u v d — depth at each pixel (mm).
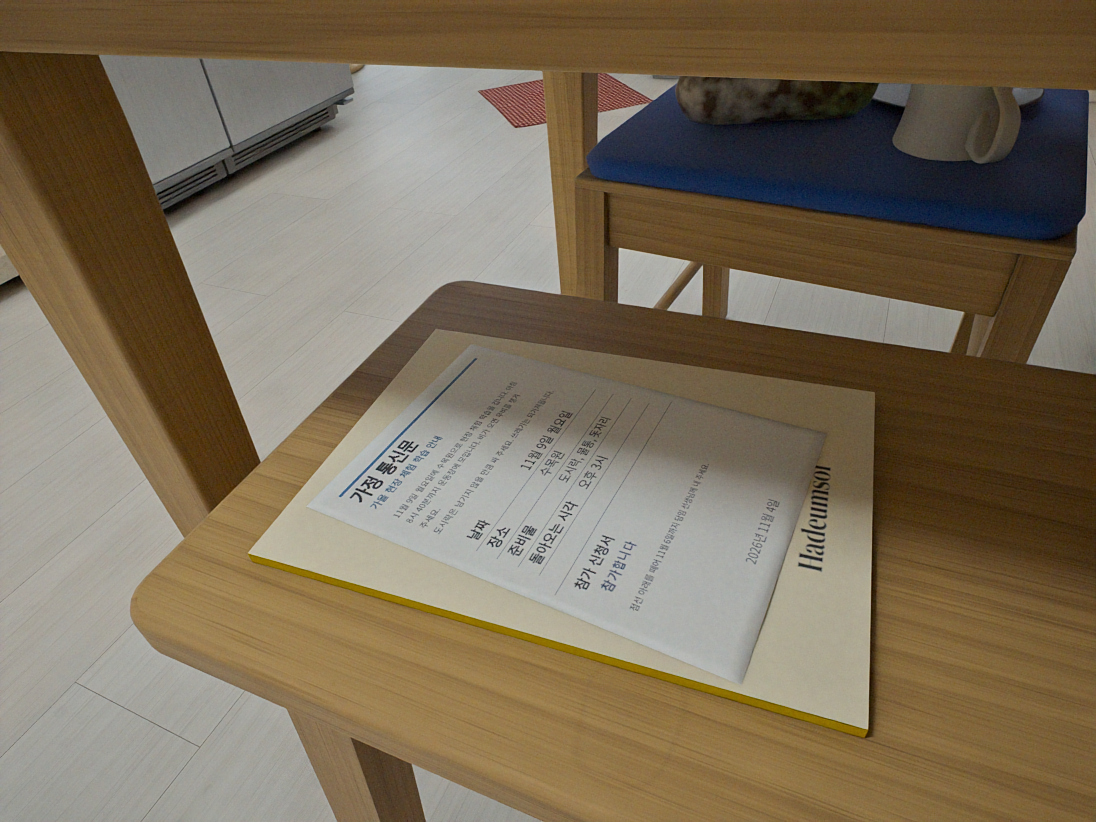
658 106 746
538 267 1431
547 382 396
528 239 1532
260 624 294
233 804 664
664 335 435
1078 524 301
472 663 273
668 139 662
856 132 636
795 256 620
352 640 285
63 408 1179
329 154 2058
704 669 256
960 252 550
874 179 563
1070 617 268
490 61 183
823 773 232
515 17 173
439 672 271
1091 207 1444
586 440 356
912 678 255
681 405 371
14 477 1052
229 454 435
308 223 1688
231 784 678
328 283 1447
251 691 293
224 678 297
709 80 628
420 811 476
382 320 1318
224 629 293
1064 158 567
